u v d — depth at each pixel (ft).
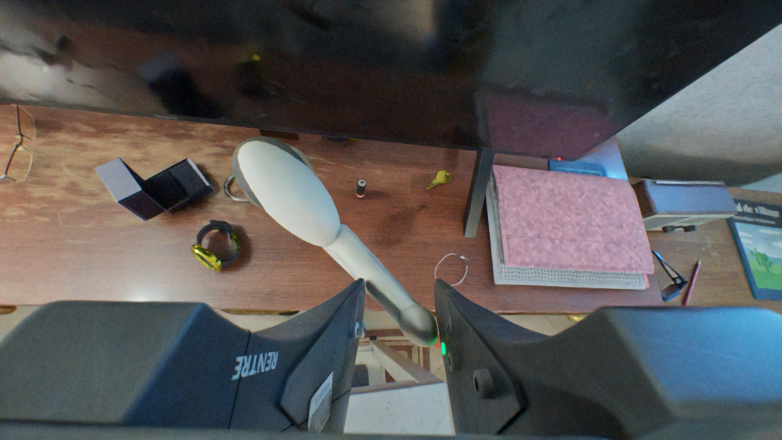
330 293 1.414
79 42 0.896
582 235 1.653
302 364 0.197
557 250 1.605
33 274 1.228
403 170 1.706
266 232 1.455
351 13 0.810
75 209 1.338
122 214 1.366
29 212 1.301
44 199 1.328
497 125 1.282
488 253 1.628
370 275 0.474
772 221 3.004
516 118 1.235
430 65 0.978
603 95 1.102
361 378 2.853
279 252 1.435
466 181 1.756
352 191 1.607
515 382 0.171
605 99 1.122
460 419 0.309
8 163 1.258
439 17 0.820
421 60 0.959
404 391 1.318
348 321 0.342
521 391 0.166
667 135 3.151
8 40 0.887
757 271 2.748
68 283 1.240
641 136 3.174
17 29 0.853
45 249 1.265
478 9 0.797
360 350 3.271
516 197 1.672
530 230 1.617
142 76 1.026
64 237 1.293
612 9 0.792
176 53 0.936
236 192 1.494
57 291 1.224
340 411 0.320
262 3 0.785
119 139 1.478
